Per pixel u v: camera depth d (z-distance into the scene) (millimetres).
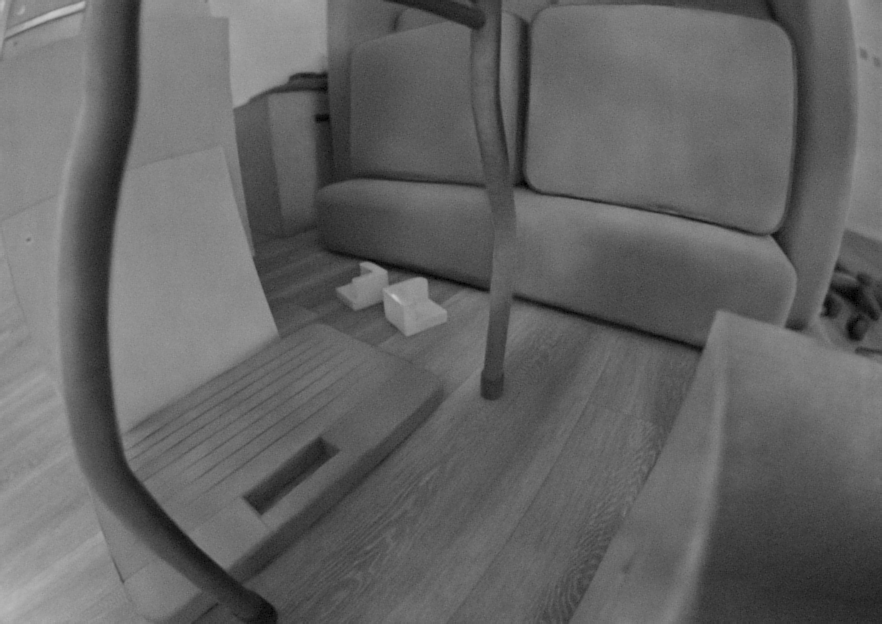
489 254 703
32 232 242
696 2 517
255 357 507
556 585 248
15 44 126
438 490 349
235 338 502
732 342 165
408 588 252
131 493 110
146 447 324
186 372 436
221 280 481
